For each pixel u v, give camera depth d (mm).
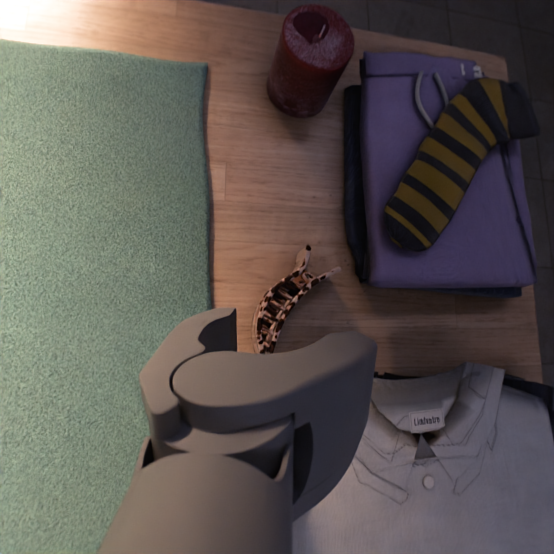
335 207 395
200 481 117
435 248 346
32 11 364
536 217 1570
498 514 311
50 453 304
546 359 1468
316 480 181
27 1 365
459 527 307
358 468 302
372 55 376
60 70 356
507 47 1697
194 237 355
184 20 396
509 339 411
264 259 371
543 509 325
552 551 319
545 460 331
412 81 374
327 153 403
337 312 377
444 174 341
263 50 409
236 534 105
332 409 172
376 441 309
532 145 1630
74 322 324
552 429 360
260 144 390
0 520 289
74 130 350
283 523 123
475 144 353
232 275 362
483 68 467
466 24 1670
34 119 345
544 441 335
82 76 359
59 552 294
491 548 305
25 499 295
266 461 144
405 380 328
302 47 329
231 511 110
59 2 372
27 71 349
